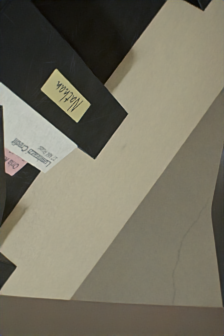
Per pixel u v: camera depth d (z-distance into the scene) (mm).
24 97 565
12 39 508
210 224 2390
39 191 780
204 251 2371
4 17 486
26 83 556
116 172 922
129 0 698
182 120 1007
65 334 88
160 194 2474
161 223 2444
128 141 897
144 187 1036
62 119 635
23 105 612
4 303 92
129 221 2482
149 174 1022
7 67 523
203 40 907
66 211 866
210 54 953
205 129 2487
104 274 2458
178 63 885
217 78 1026
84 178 854
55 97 603
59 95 606
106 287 2443
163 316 92
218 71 1013
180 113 986
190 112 1015
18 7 492
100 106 679
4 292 854
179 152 2494
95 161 852
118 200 983
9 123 621
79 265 1004
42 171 760
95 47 698
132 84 815
